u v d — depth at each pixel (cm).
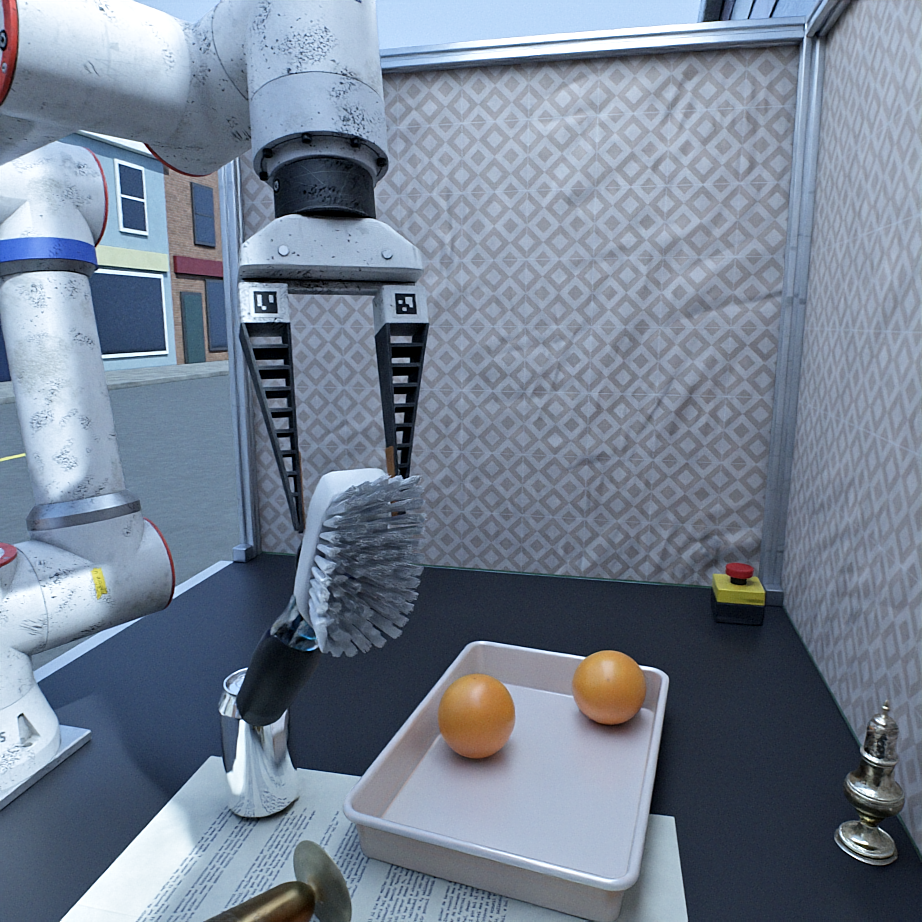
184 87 42.0
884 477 70.7
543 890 52.6
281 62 37.5
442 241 117.6
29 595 66.7
